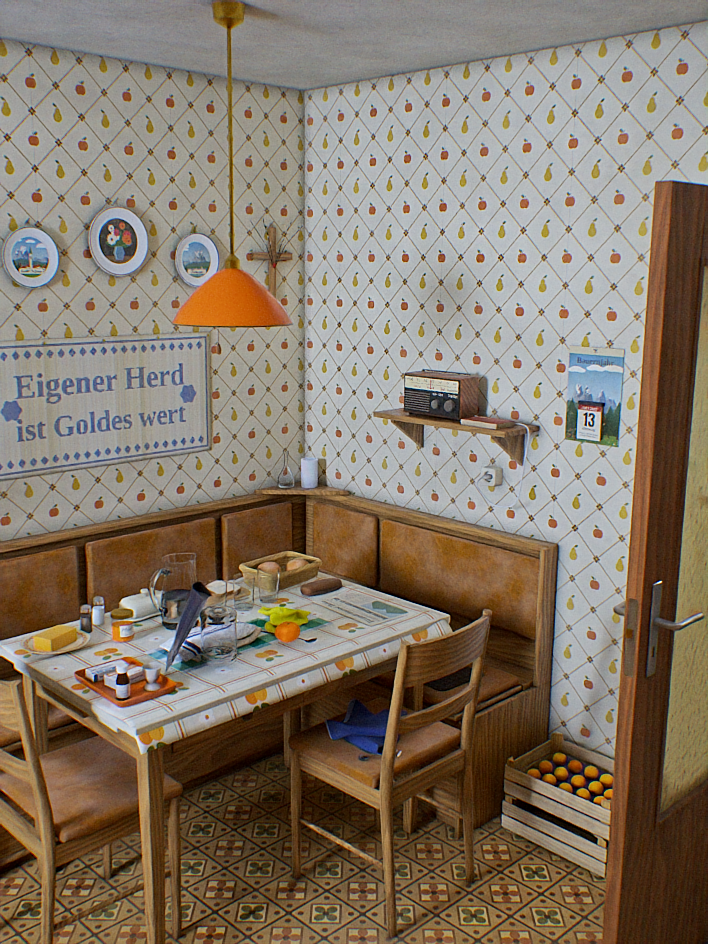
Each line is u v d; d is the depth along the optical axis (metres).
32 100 3.181
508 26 2.854
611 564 3.236
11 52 3.110
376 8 2.670
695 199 2.063
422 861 3.105
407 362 3.754
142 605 3.037
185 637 2.631
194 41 3.088
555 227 3.212
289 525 4.169
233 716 2.516
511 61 3.244
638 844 2.347
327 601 3.218
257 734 3.670
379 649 2.899
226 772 3.625
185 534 3.796
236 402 3.949
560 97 3.134
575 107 3.101
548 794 3.129
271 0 2.600
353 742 2.863
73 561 3.474
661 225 2.019
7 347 3.245
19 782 2.648
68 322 3.387
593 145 3.075
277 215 3.948
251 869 3.055
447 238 3.535
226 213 3.775
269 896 2.926
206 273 3.738
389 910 2.737
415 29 2.901
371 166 3.747
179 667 2.690
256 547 4.059
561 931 2.785
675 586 2.266
